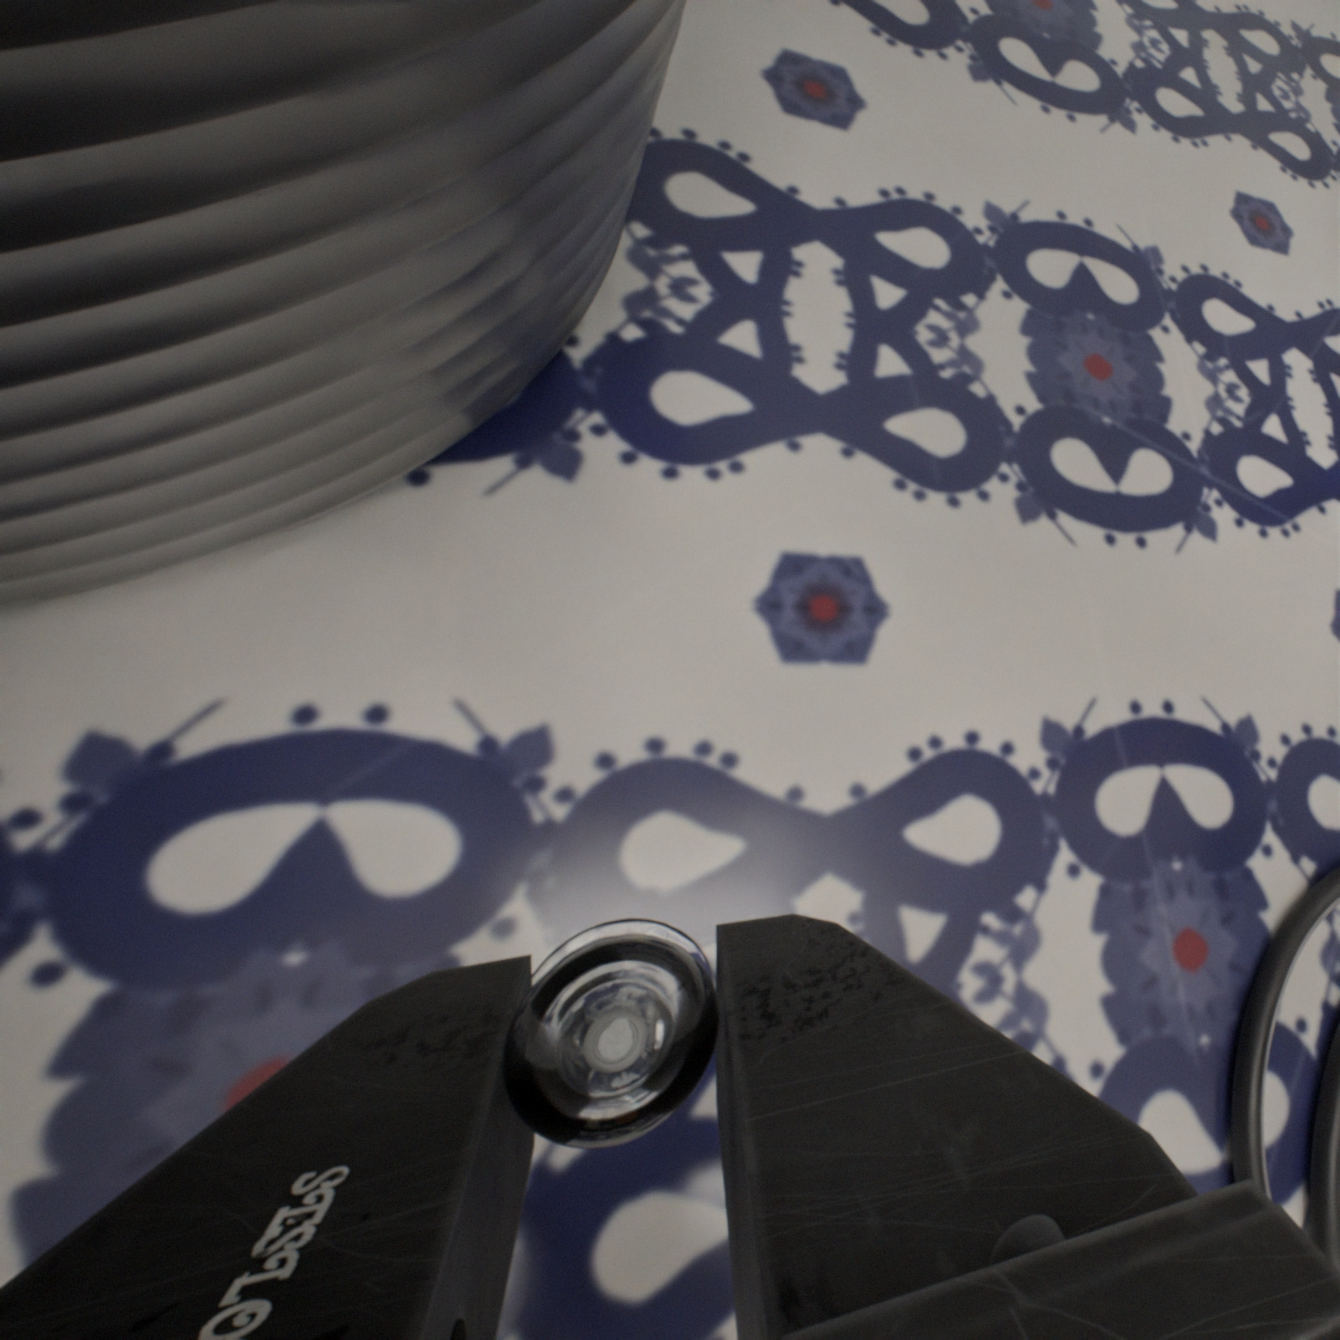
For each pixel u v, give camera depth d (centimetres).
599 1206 15.9
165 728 15.8
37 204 8.2
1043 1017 20.6
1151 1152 7.7
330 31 8.6
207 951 15.0
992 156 31.4
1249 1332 5.3
